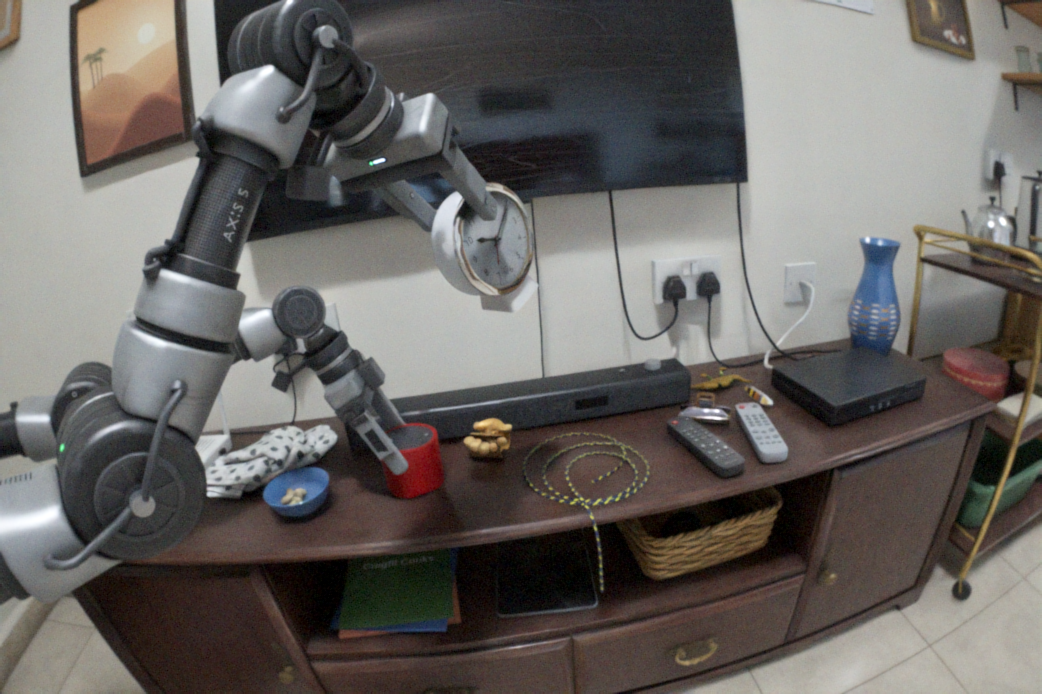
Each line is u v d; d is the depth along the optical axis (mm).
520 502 683
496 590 836
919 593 866
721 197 962
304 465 818
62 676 845
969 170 984
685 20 782
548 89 810
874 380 770
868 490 705
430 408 854
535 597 801
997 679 582
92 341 921
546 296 996
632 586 803
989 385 829
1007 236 774
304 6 264
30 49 677
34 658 871
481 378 1040
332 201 837
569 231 958
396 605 798
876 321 905
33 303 871
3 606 876
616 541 918
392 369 1015
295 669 709
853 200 987
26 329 886
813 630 823
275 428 983
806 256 1022
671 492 658
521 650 735
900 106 917
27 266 841
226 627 667
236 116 263
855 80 892
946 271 1076
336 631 763
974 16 829
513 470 762
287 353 935
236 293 293
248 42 271
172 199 852
